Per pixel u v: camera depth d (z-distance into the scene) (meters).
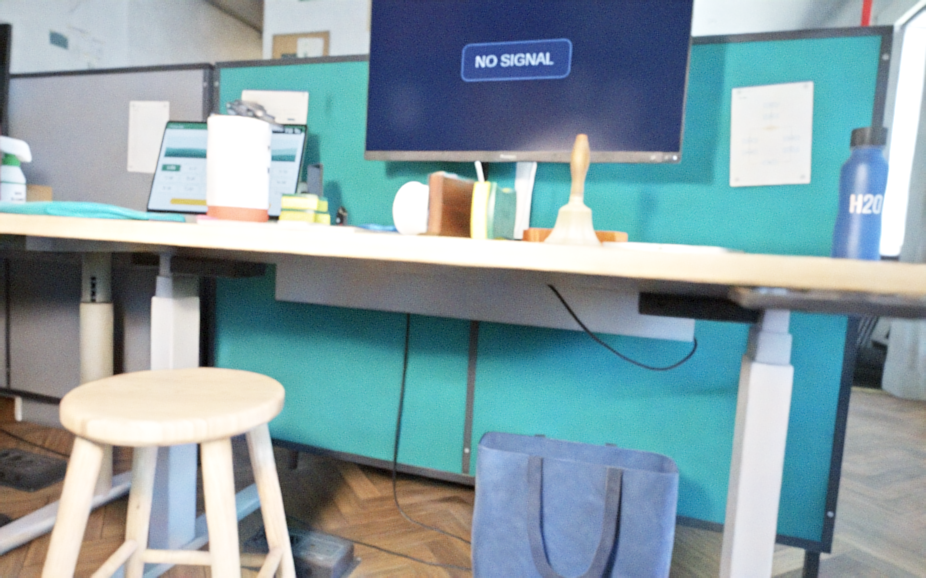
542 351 1.408
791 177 1.213
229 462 0.757
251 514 1.494
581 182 0.833
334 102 1.544
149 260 1.733
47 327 1.941
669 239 1.299
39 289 1.942
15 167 1.274
